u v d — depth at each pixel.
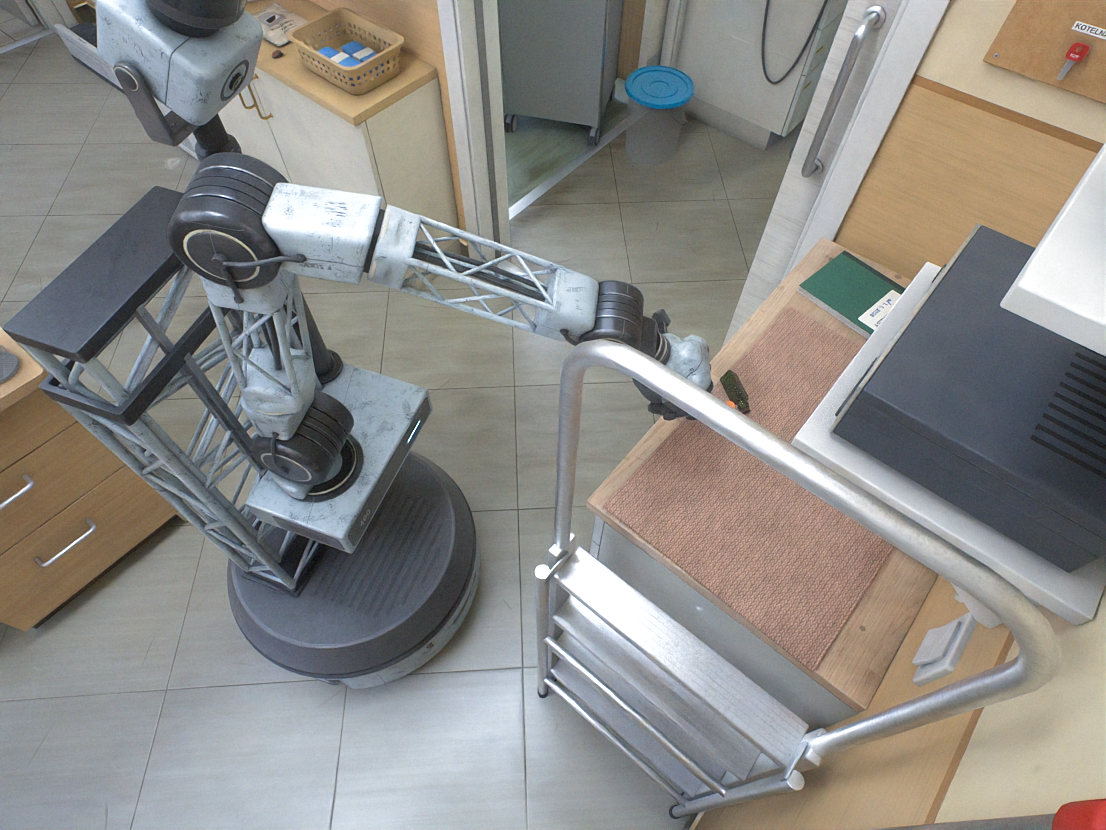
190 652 1.761
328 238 0.727
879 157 1.280
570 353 0.583
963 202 1.235
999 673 0.487
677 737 1.271
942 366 0.566
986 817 0.492
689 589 1.027
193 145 2.743
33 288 2.447
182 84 0.797
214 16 0.742
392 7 1.905
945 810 0.550
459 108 1.982
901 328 0.589
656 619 0.963
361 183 2.062
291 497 1.239
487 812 1.572
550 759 1.633
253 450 1.133
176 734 1.657
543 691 1.649
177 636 1.783
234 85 0.847
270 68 1.926
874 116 1.226
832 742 0.764
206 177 0.726
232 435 1.157
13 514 1.493
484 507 1.994
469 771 1.617
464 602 1.684
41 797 1.585
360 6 1.995
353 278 0.775
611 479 1.085
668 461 1.099
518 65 2.730
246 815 1.566
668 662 0.931
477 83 1.941
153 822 1.558
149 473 1.151
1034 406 0.545
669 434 1.133
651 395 0.974
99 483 1.628
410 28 1.913
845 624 0.963
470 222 2.351
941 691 0.559
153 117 0.841
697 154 2.920
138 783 1.600
